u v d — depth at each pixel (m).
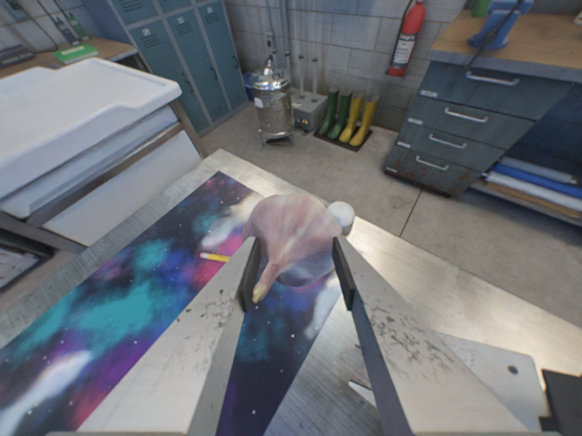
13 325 0.347
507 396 0.169
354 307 0.067
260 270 0.103
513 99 0.876
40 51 1.298
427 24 1.306
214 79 1.926
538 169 1.236
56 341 0.326
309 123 1.908
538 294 1.076
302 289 0.345
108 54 1.162
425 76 0.999
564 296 1.062
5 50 1.169
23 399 0.287
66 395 0.286
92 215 0.548
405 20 1.263
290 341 0.303
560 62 0.730
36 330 0.338
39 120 0.511
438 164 1.273
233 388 0.277
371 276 0.068
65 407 0.278
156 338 0.318
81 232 0.543
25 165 0.389
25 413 0.278
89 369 0.301
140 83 0.597
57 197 0.475
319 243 0.094
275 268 0.082
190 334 0.050
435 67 0.953
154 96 0.523
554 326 0.292
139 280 0.375
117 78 0.632
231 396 0.272
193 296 0.351
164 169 0.663
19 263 1.286
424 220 1.377
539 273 1.135
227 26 1.799
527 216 1.339
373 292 0.062
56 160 0.421
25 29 1.246
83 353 0.314
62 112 0.527
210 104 2.011
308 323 0.315
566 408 0.114
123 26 1.282
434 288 0.332
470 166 1.171
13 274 1.287
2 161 0.366
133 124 0.525
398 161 1.427
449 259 1.215
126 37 1.346
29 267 1.389
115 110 0.466
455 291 0.327
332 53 1.771
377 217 1.417
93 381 0.293
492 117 0.960
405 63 1.422
